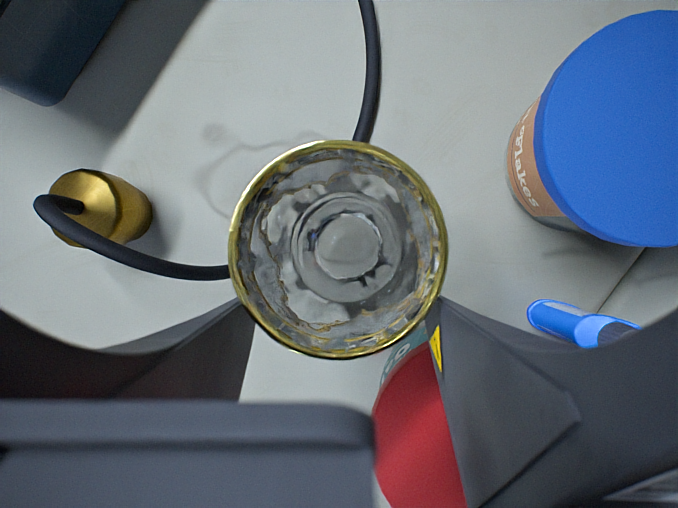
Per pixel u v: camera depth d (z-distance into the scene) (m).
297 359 0.282
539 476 0.076
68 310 0.287
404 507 0.200
